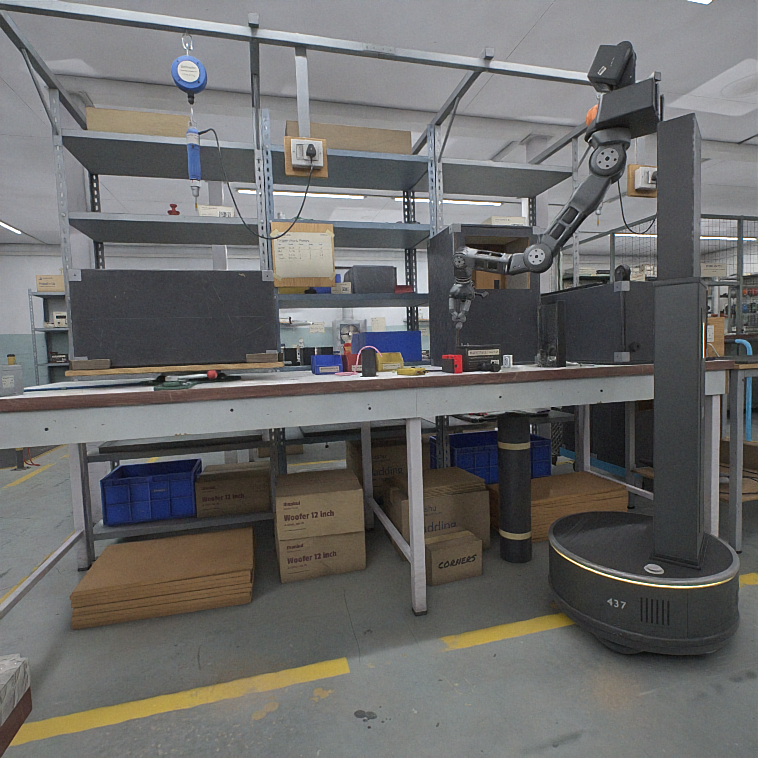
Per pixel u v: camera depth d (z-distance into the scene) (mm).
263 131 2112
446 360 1604
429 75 2394
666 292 1277
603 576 1299
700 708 1105
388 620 1507
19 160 3232
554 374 1575
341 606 1599
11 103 2515
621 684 1191
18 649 1425
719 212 5245
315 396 1381
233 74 2325
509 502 1860
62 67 2221
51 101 1895
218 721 1117
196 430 1301
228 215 2165
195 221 2061
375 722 1098
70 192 2317
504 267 1579
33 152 3116
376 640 1406
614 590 1281
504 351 1977
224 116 2733
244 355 1508
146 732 1092
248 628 1491
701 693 1151
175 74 1524
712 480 1818
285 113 2580
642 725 1062
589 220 5390
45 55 2129
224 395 1304
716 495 1828
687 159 1236
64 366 5699
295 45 1635
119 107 2594
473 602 1594
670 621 1227
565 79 1907
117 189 3856
